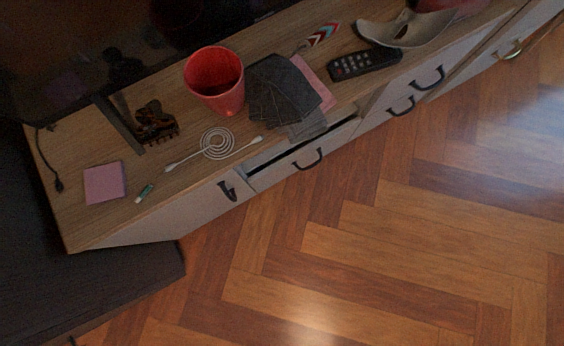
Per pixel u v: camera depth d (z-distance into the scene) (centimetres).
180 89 48.7
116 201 43.8
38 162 45.7
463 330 84.4
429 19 45.1
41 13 27.2
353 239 91.8
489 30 56.8
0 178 41.8
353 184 96.5
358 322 85.5
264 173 66.0
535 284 87.3
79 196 44.1
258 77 43.9
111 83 39.5
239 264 90.5
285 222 93.7
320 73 49.0
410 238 91.5
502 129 100.7
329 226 93.0
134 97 48.5
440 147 99.4
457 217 93.0
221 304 87.5
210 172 44.7
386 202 94.7
